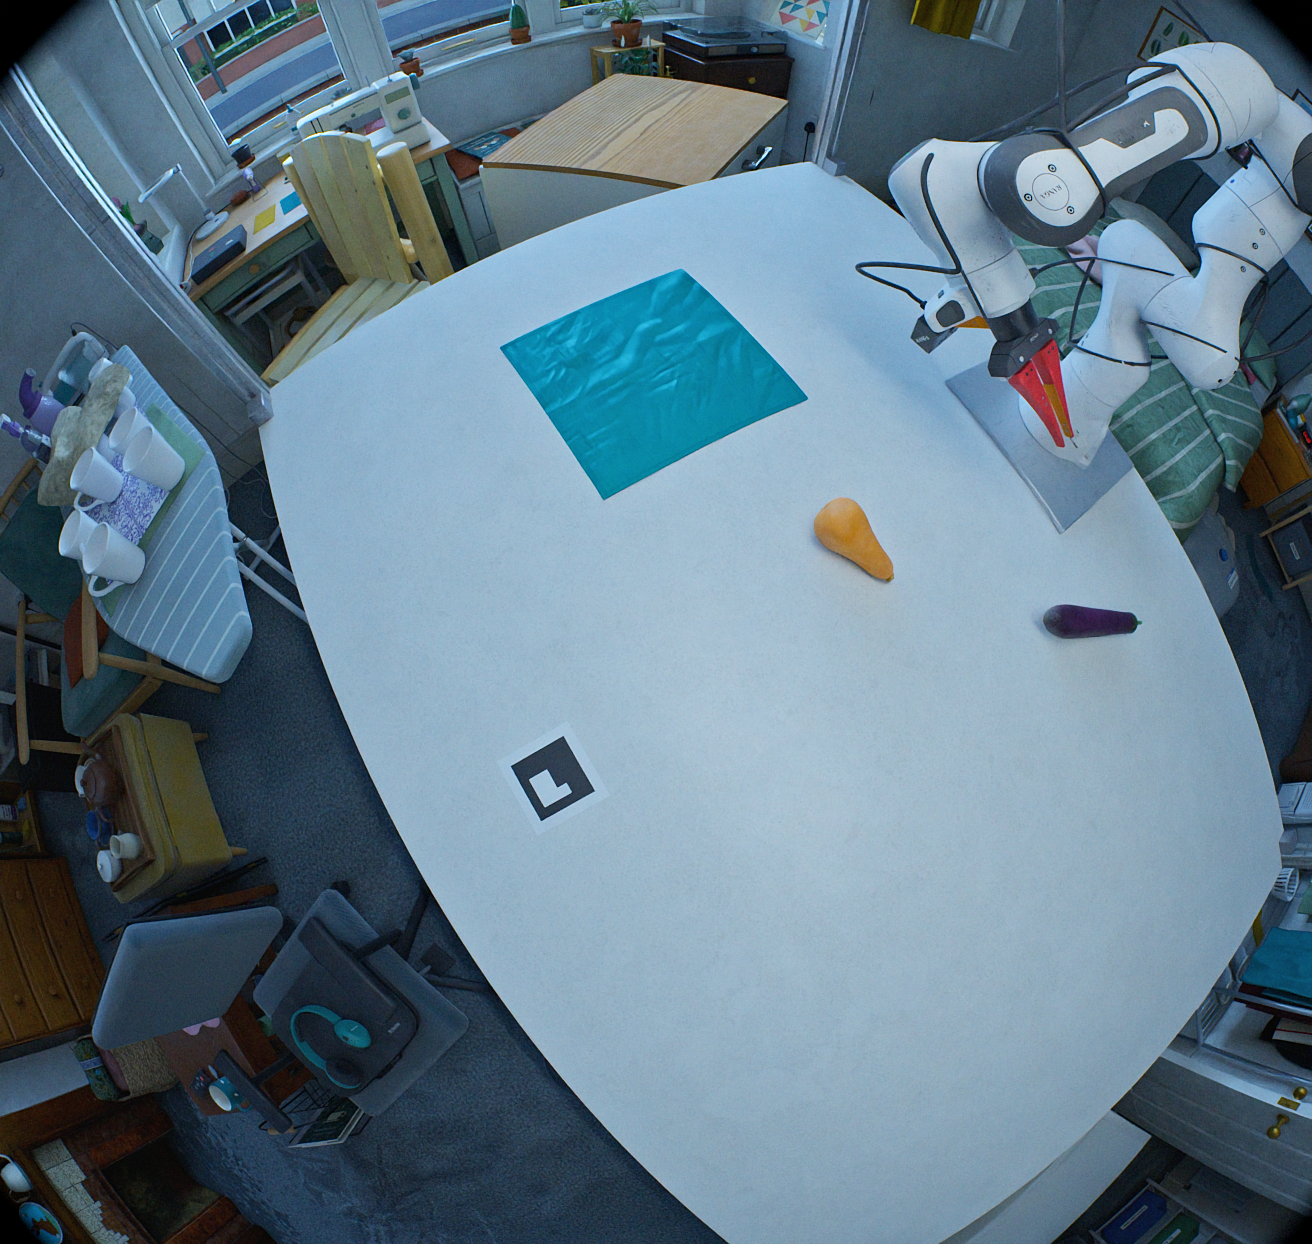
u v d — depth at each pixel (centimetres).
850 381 72.0
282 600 122.7
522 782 59.9
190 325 49.0
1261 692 146.2
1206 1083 54.6
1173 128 13.7
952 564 65.8
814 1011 53.7
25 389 50.1
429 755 60.5
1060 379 44.6
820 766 60.4
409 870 136.5
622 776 60.2
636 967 55.3
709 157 96.9
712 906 56.9
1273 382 120.0
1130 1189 89.5
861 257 79.1
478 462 68.8
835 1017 53.5
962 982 53.8
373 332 75.2
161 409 69.0
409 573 65.4
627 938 56.1
